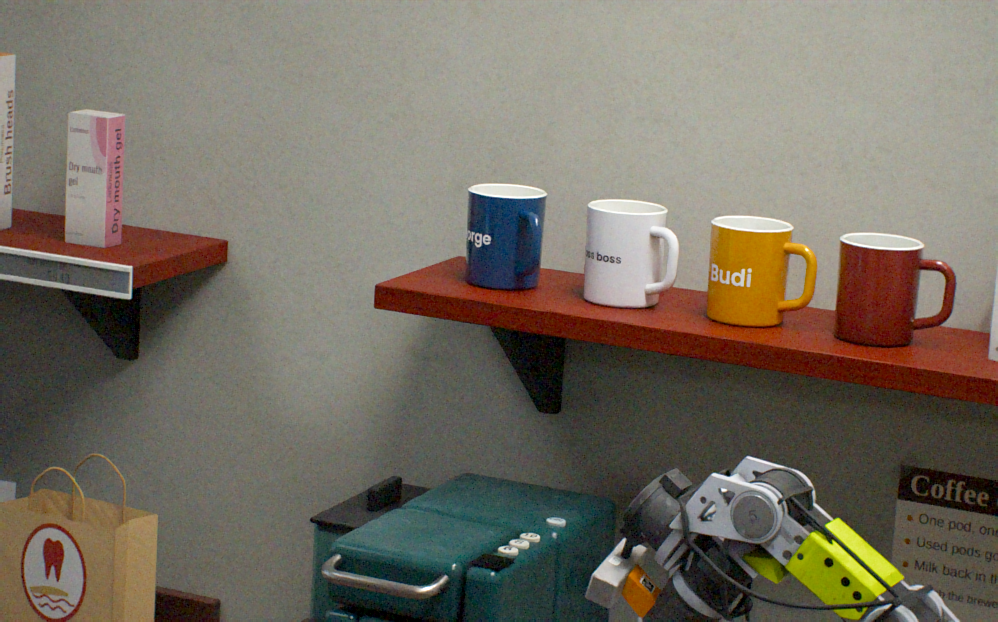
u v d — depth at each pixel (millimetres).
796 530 2239
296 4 2857
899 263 2483
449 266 2759
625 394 2772
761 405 2712
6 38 3015
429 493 2667
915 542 2667
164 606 3027
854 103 2621
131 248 2852
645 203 2647
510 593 2458
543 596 2538
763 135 2665
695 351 2515
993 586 2640
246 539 2990
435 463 2876
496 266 2645
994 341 2471
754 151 2672
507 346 2675
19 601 2949
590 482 2804
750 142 2672
